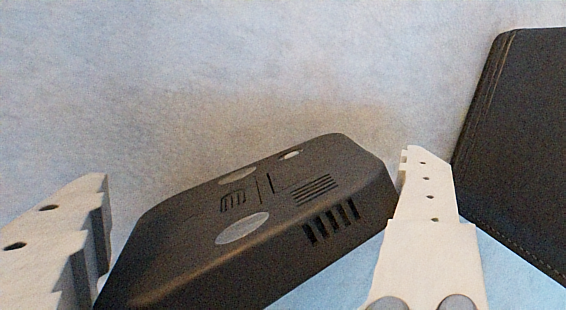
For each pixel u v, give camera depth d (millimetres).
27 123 70
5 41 67
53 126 73
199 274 54
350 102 117
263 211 68
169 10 83
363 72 119
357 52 117
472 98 158
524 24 177
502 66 143
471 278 51
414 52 133
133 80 80
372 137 125
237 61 94
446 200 84
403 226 57
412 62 133
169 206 80
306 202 69
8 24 67
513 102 130
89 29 74
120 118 79
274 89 101
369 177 74
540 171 109
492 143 130
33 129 71
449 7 142
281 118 103
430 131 143
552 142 110
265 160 97
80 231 51
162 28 82
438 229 59
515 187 114
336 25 111
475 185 129
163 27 83
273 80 100
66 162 74
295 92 105
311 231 67
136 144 82
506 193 116
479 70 158
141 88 81
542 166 109
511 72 138
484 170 128
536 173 110
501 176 121
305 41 105
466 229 61
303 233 65
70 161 75
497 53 149
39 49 70
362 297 130
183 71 86
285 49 101
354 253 126
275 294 62
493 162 126
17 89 69
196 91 88
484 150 132
